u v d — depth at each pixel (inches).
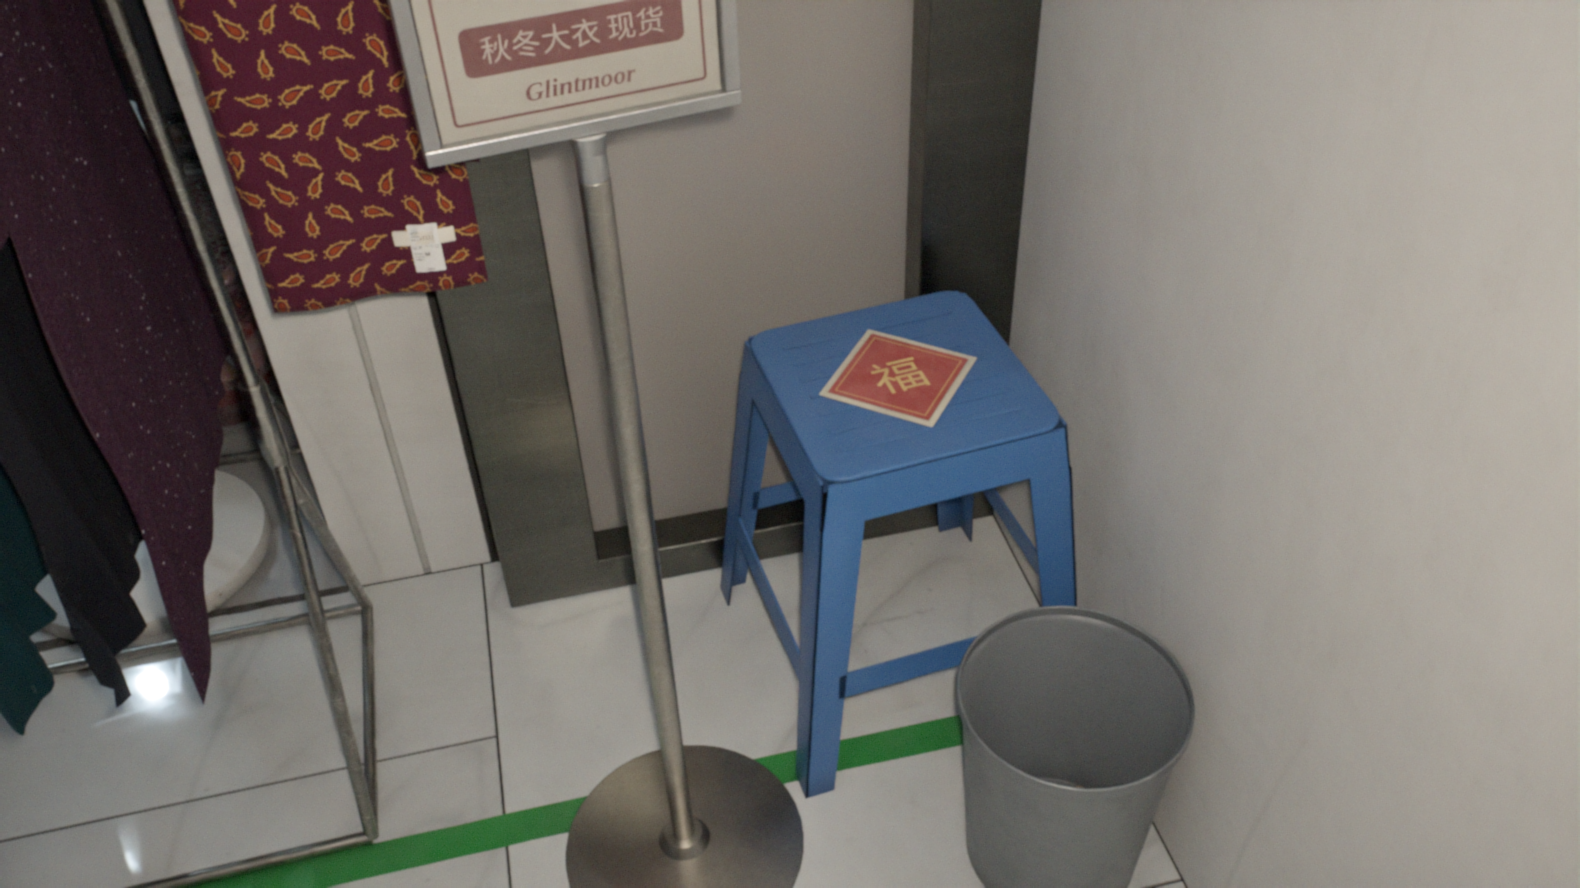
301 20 46.41
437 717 69.28
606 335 43.94
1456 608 38.40
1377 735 43.50
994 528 78.48
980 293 68.65
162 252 57.20
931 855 62.39
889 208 67.02
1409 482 39.48
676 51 39.22
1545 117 32.00
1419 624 40.24
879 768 66.09
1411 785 42.16
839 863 62.22
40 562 54.75
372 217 51.60
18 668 49.47
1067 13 57.09
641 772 66.04
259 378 55.87
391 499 73.14
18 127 43.00
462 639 73.23
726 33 39.13
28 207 41.70
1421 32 35.69
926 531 78.45
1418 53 35.94
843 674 61.17
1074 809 53.18
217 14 45.32
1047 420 57.55
